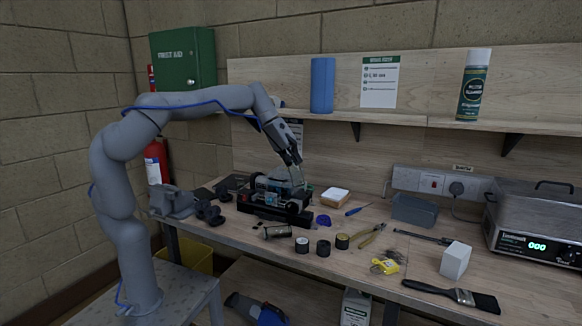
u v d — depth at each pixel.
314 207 1.164
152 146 1.782
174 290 0.941
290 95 1.335
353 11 1.113
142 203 2.082
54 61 1.460
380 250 0.870
